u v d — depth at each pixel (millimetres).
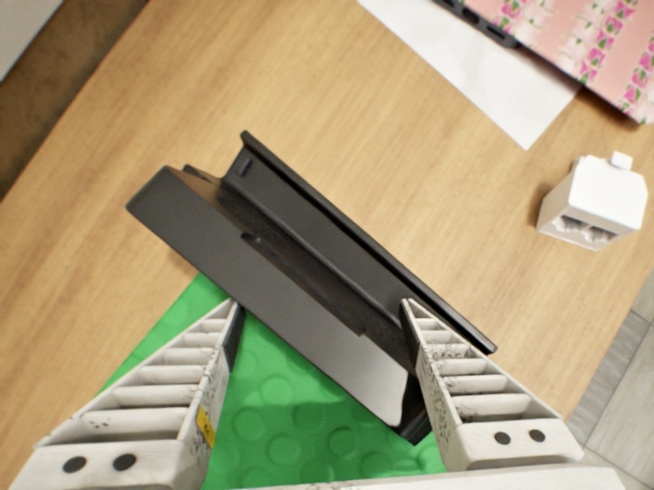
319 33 206
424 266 213
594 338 225
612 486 78
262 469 199
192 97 198
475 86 216
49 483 71
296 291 129
